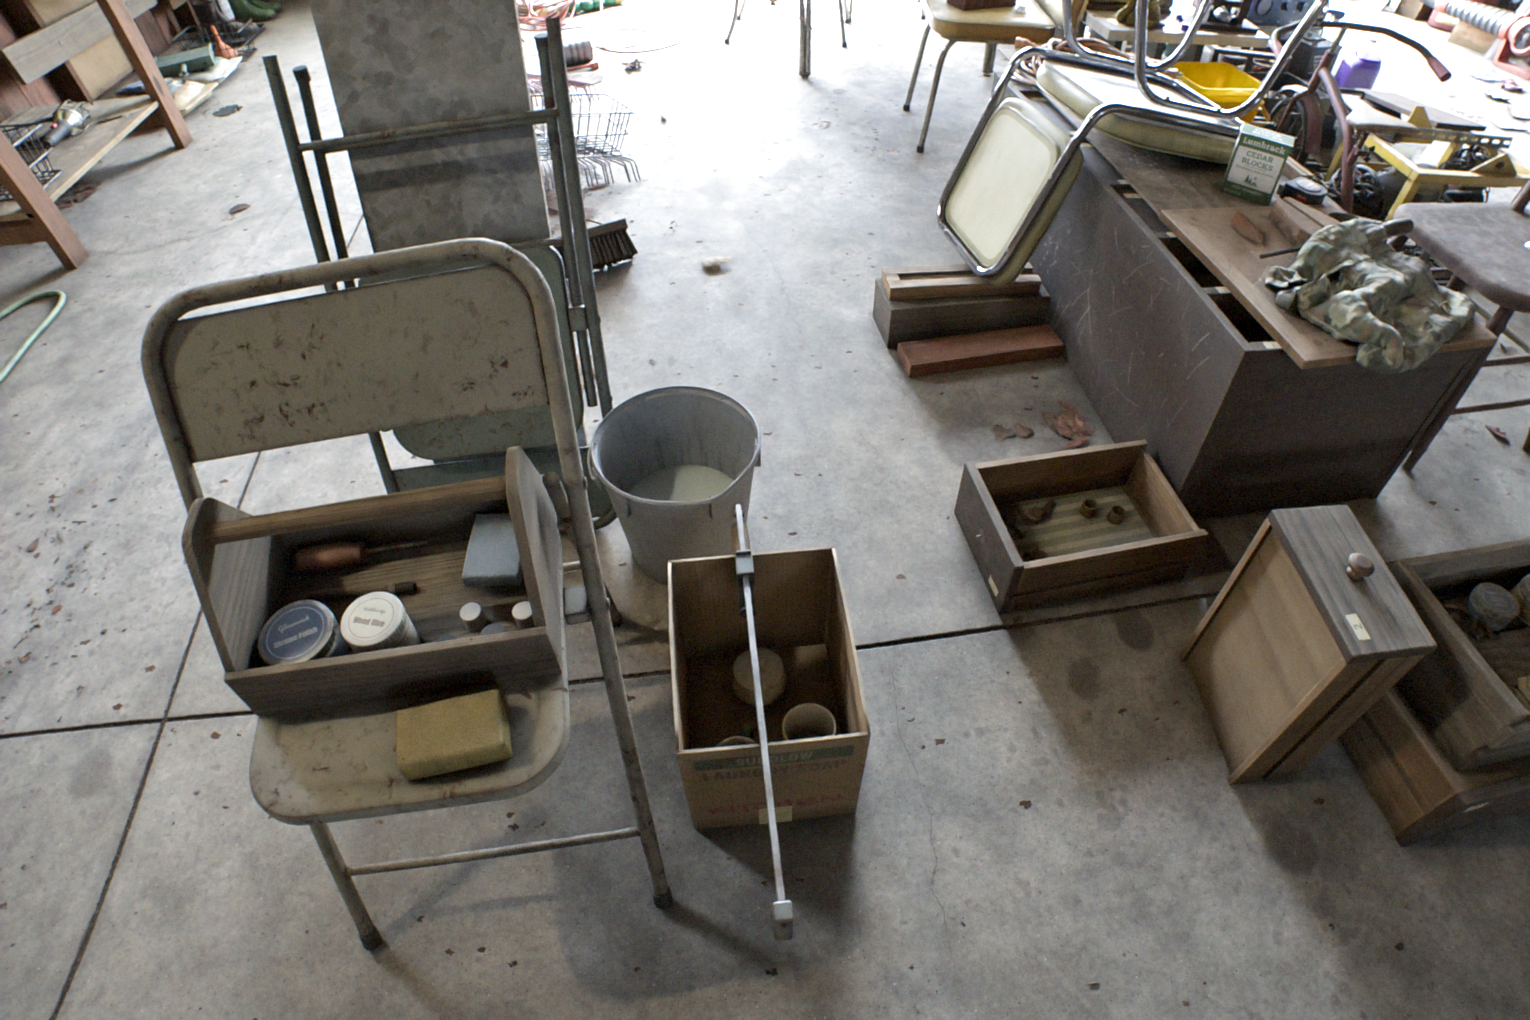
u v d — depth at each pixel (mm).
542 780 786
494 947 1066
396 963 1044
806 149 2688
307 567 905
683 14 3805
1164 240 1489
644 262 2206
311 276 750
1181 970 1035
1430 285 1302
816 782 1103
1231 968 1033
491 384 830
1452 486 1655
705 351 1939
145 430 1785
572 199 1229
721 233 2307
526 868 1144
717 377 1875
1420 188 2362
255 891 1100
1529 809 1155
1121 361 1657
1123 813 1194
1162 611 1443
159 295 2189
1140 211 1574
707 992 1034
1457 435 1771
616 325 2012
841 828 1190
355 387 803
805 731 1276
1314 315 1251
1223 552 1533
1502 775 1048
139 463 1709
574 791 1226
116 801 1182
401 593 899
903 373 1885
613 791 1227
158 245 2396
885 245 2263
